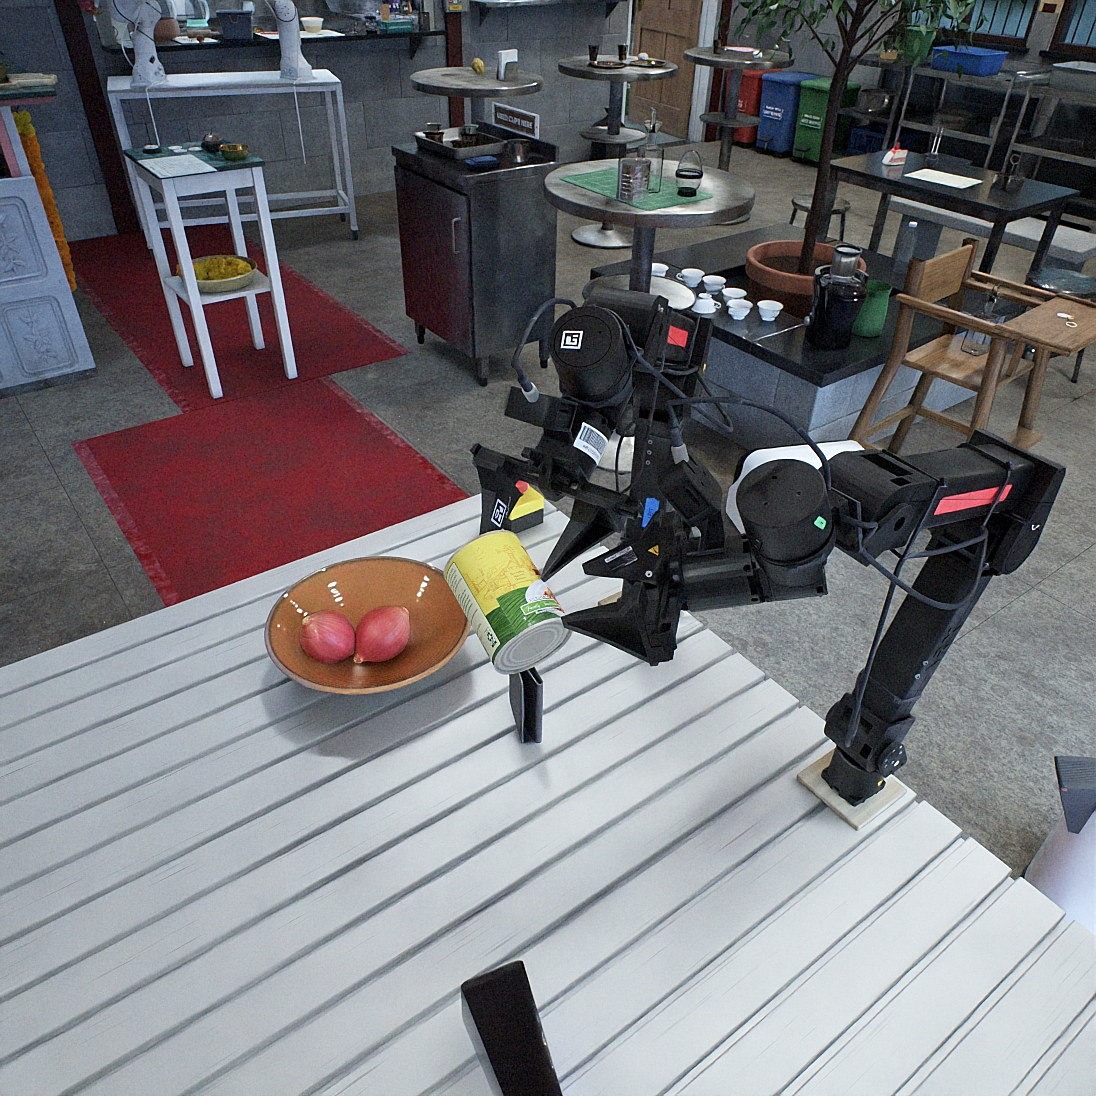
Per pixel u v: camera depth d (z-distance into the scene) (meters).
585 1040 0.794
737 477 2.882
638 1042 0.793
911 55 6.345
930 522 0.701
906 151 4.198
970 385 2.696
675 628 0.629
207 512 2.981
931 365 2.795
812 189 6.659
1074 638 2.570
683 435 3.504
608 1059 0.781
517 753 1.060
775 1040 0.798
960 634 2.572
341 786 1.014
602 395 0.730
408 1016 0.807
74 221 5.214
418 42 5.794
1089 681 2.426
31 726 1.076
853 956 0.863
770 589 0.646
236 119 5.470
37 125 4.868
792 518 0.580
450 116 6.303
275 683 1.147
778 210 6.170
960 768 2.168
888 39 6.532
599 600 1.297
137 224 5.397
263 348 4.064
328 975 0.836
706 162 7.287
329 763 1.041
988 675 2.436
